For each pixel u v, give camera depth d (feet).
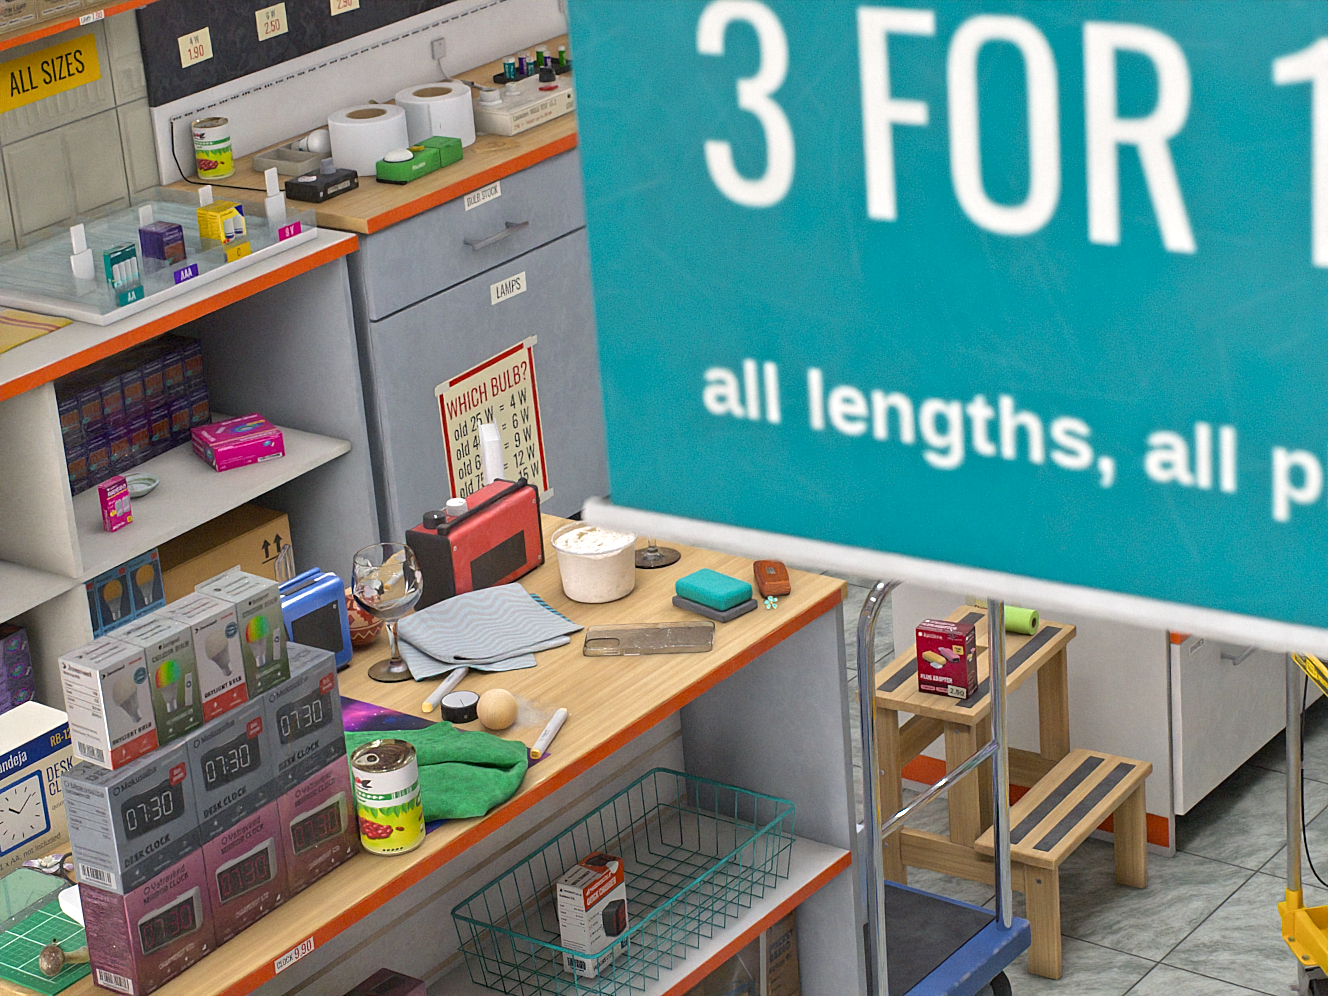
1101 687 17.207
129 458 19.898
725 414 3.398
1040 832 16.201
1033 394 3.173
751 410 3.377
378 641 13.479
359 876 11.542
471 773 11.993
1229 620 3.133
